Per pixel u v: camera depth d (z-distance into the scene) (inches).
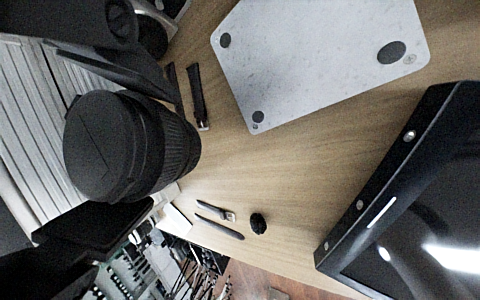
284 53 2.88
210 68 5.46
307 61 2.71
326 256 4.26
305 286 46.54
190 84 6.16
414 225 2.80
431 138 2.25
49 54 5.08
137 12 4.06
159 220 14.62
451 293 2.73
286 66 2.94
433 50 2.48
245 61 3.39
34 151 4.42
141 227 12.62
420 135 2.36
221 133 6.29
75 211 2.07
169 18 5.07
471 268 2.42
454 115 2.00
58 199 4.76
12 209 3.75
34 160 4.40
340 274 4.19
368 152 3.72
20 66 4.36
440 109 2.08
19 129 4.19
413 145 2.46
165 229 15.11
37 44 4.77
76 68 5.87
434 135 2.21
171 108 7.53
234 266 67.73
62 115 5.24
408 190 2.66
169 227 14.17
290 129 4.66
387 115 3.25
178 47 5.91
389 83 3.04
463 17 2.12
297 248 6.21
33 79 4.62
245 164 6.16
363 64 2.27
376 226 3.21
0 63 3.93
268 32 2.89
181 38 5.68
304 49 2.66
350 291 5.46
